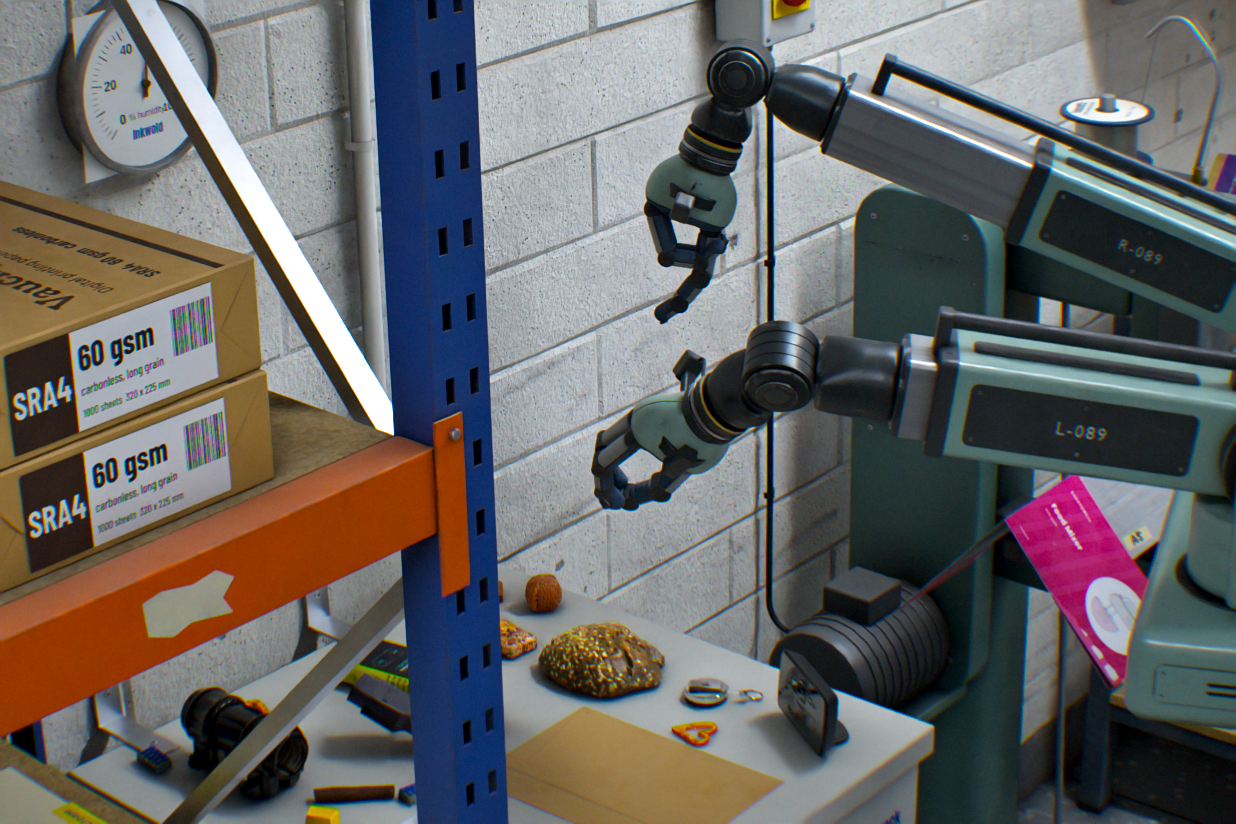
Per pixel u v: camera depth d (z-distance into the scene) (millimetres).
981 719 3018
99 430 1399
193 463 1453
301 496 1479
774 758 2139
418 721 1632
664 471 2100
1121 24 3431
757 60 2327
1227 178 3322
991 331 1992
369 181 2335
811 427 3023
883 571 2977
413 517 1540
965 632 2908
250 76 2230
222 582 1426
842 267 3003
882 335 2886
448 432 1544
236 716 2119
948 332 1993
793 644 2852
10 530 1361
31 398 1356
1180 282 2268
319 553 1483
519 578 2505
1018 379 1964
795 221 2910
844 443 3087
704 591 2921
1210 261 2254
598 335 2678
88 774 2153
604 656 2264
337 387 1621
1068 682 3718
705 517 2892
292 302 1631
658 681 2272
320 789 2099
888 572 2971
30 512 1367
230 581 1431
